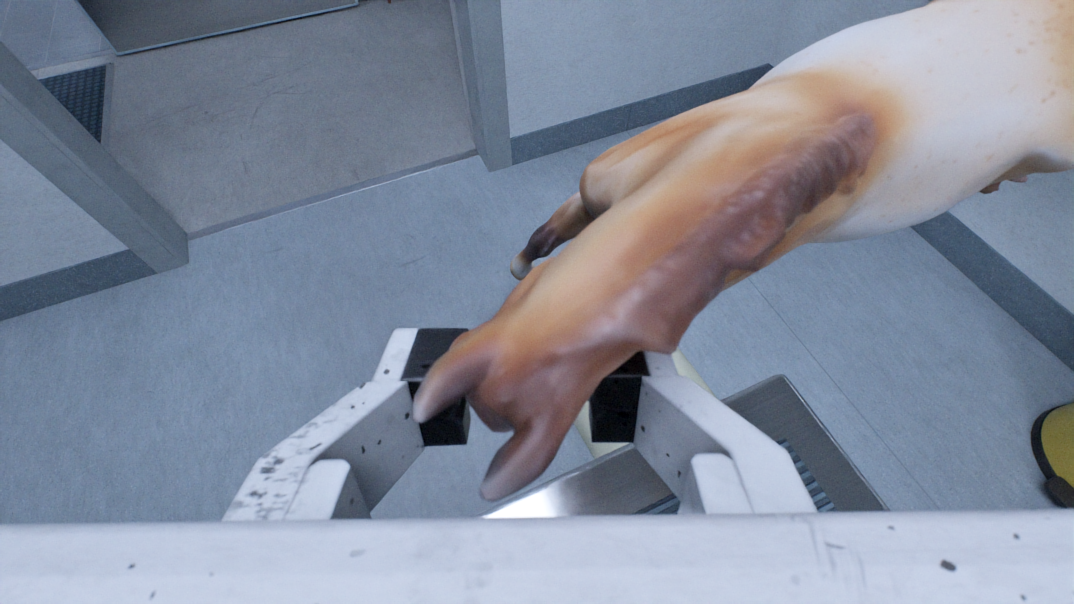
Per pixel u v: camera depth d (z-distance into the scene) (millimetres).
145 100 1819
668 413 77
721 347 1258
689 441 74
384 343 1264
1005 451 1113
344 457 73
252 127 1735
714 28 1530
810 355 1245
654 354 85
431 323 1297
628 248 57
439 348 88
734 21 1541
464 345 58
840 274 1384
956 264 1392
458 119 1759
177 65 1942
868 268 1395
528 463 55
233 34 2065
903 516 51
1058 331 1219
